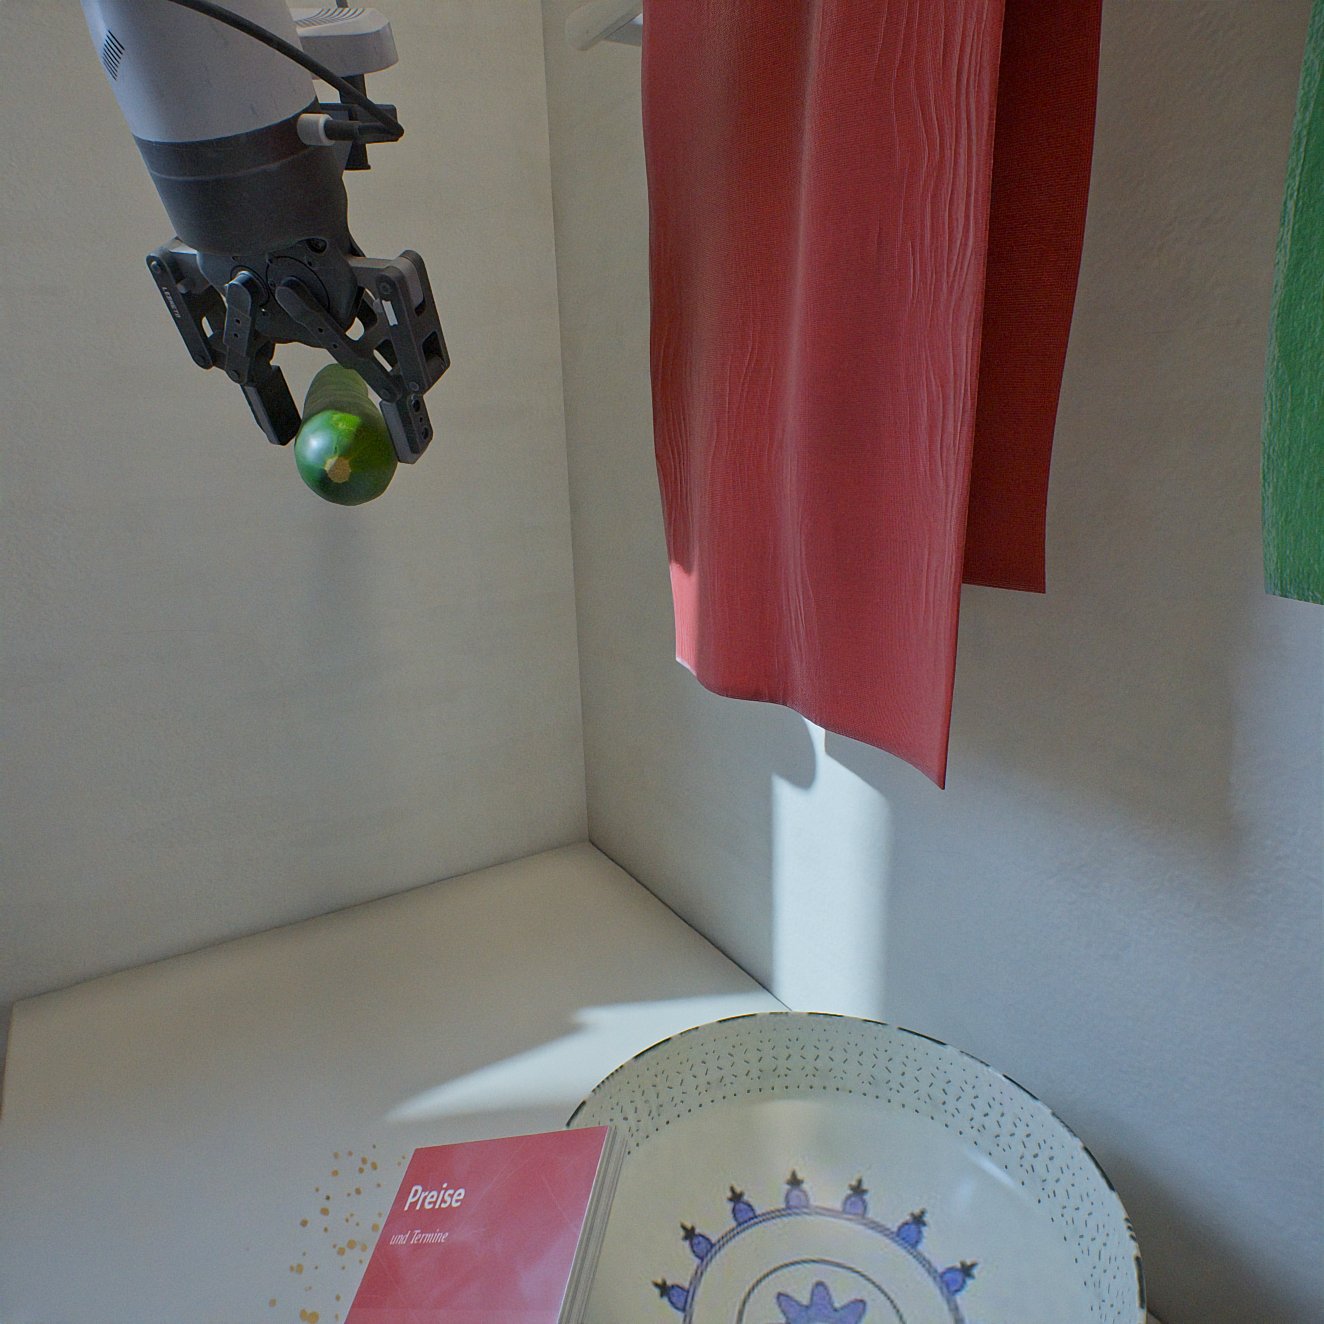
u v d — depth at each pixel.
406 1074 0.541
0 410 0.552
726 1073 0.419
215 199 0.383
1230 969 0.339
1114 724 0.363
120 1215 0.452
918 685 0.344
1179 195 0.311
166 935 0.664
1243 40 0.287
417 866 0.750
